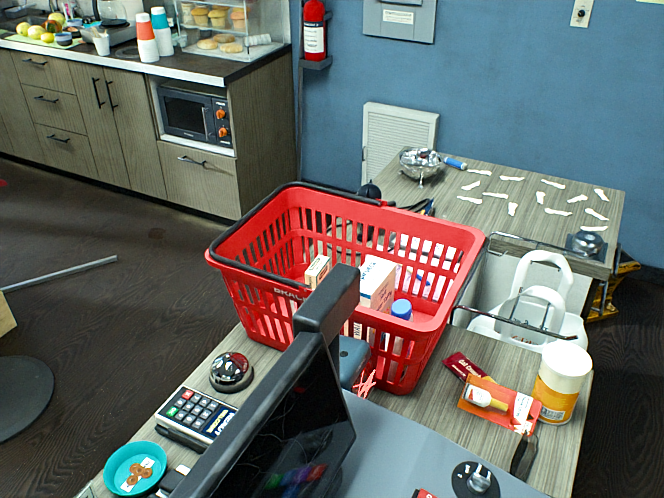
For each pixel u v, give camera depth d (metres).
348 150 3.192
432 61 2.696
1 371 2.264
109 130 3.135
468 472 0.748
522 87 2.567
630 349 2.397
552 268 1.431
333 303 0.661
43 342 2.450
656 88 2.316
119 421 2.111
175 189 3.141
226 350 1.145
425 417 1.008
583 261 1.382
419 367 0.998
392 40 2.732
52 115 3.302
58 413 2.140
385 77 2.852
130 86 2.878
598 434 2.051
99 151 3.275
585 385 1.064
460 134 2.829
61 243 3.064
